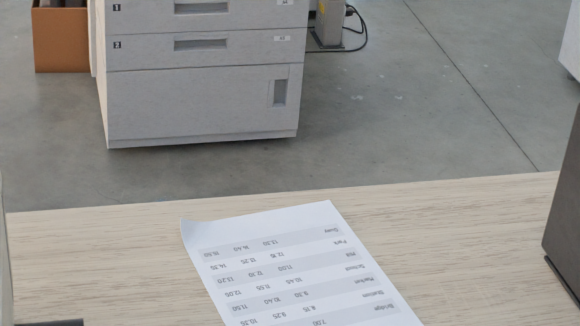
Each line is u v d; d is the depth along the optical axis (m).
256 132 3.144
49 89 3.380
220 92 3.017
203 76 2.972
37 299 1.089
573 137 1.128
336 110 3.418
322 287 1.147
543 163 3.237
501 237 1.260
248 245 1.202
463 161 3.206
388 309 1.124
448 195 1.331
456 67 3.773
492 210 1.310
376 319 1.108
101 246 1.178
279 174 3.055
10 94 3.330
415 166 3.157
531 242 1.256
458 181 1.362
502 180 1.374
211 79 2.984
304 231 1.235
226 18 2.885
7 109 3.247
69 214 1.226
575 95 3.664
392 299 1.139
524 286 1.180
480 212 1.304
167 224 1.226
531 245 1.251
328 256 1.197
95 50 3.289
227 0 2.855
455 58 3.838
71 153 3.057
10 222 1.202
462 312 1.131
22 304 1.080
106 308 1.087
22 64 3.515
